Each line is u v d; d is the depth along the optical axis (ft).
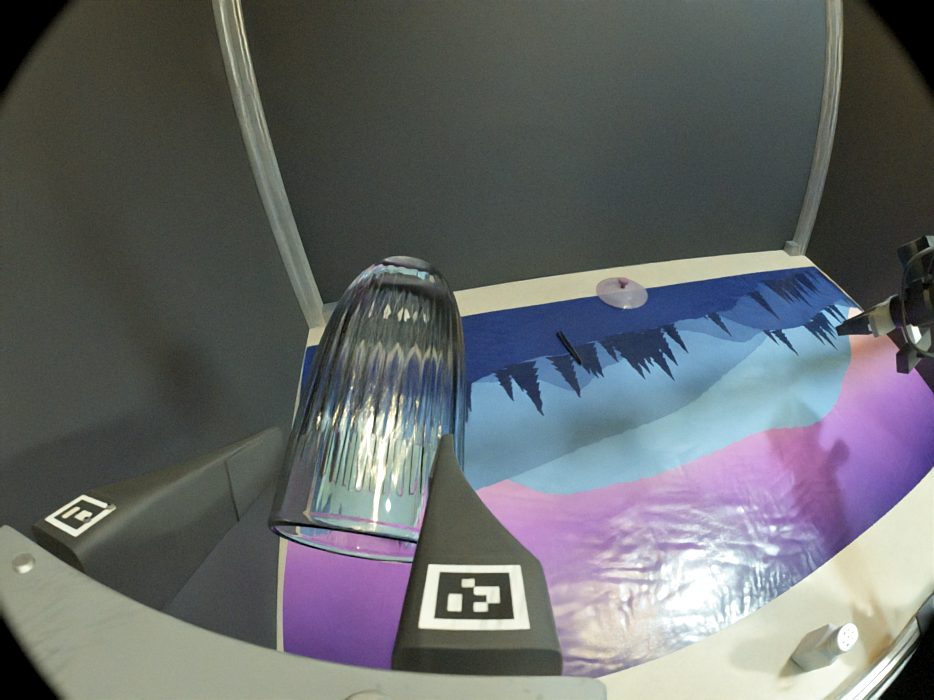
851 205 2.374
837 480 1.545
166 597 0.230
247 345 1.867
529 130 2.348
